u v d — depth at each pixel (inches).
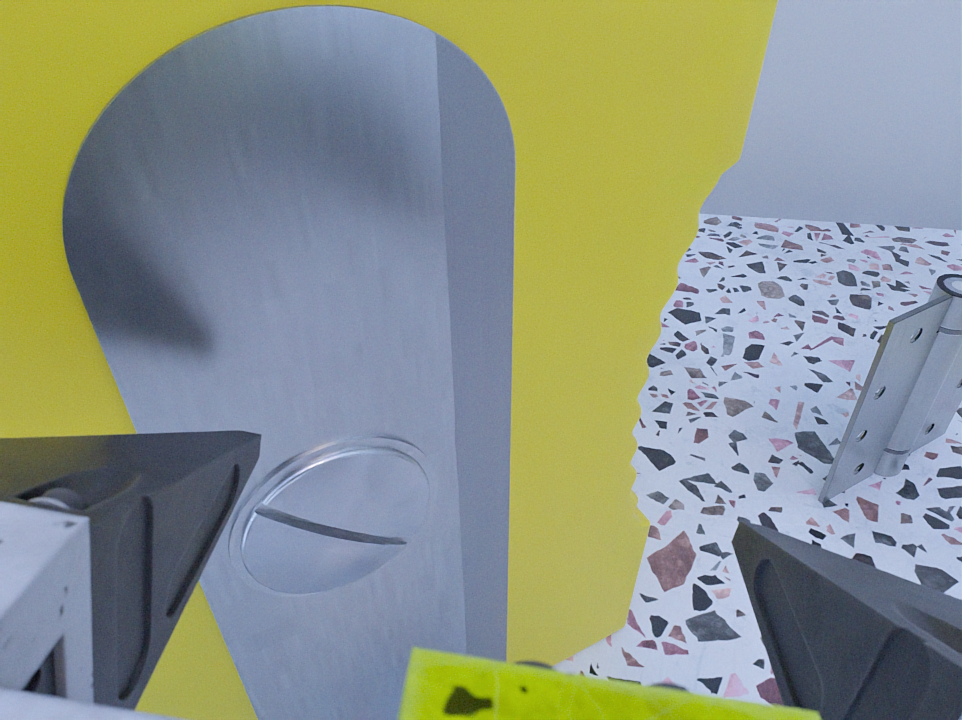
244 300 5.38
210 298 5.24
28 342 4.82
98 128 4.26
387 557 7.83
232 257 5.14
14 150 4.15
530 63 5.46
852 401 17.14
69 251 4.58
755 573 5.12
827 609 4.17
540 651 11.49
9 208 4.31
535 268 6.69
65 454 3.74
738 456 15.86
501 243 6.32
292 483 6.54
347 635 8.54
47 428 5.24
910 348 12.81
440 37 4.96
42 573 2.45
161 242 4.83
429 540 8.25
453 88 5.23
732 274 21.48
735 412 16.93
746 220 24.00
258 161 4.84
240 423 6.01
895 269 21.55
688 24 5.96
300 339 5.82
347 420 6.58
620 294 7.48
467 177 5.73
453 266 6.16
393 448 7.02
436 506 7.95
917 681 3.39
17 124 4.09
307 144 4.94
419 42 4.91
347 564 7.47
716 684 11.93
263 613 7.56
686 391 17.53
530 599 10.33
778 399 17.25
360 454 6.75
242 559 6.84
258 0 4.33
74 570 2.69
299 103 4.75
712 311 20.05
